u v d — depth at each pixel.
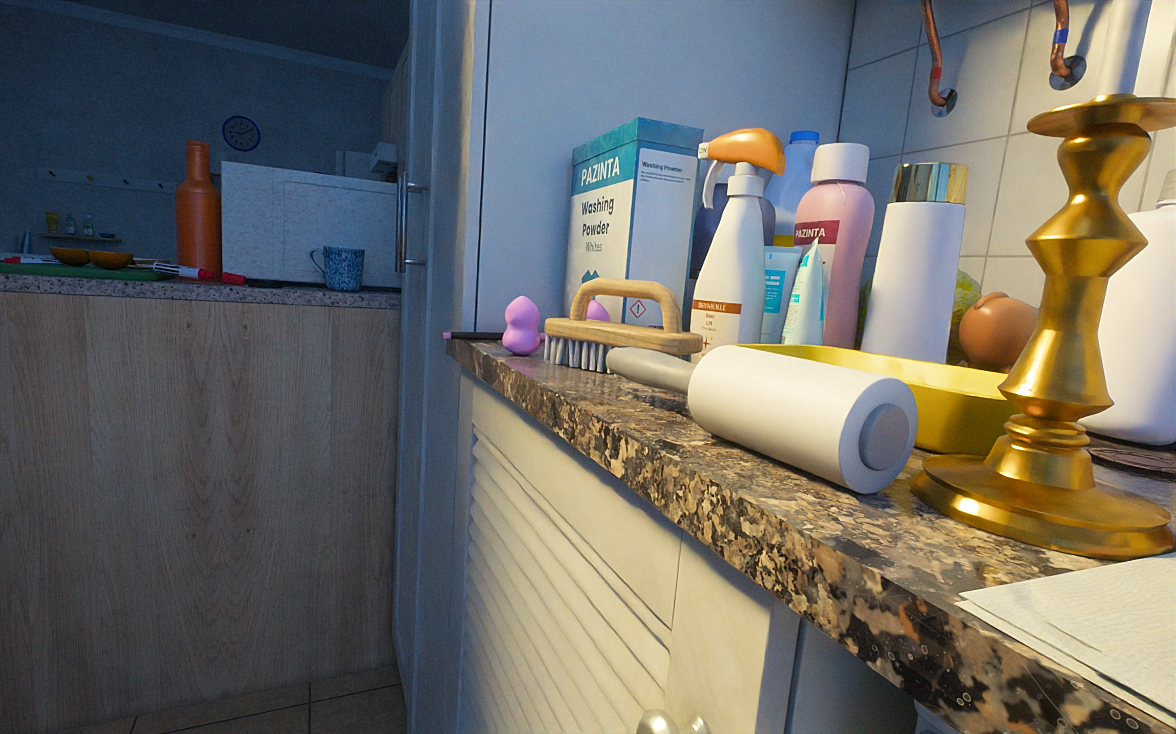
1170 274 0.371
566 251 0.825
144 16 4.520
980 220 0.776
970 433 0.313
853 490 0.253
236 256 1.304
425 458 1.070
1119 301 0.390
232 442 1.232
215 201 1.306
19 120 4.403
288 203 1.330
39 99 4.429
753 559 0.234
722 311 0.557
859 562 0.189
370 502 1.371
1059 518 0.211
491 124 0.754
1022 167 0.730
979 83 0.778
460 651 0.780
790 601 0.216
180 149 4.832
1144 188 0.623
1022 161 0.730
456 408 0.807
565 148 0.799
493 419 0.643
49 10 4.360
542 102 0.776
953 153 0.809
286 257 1.346
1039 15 0.714
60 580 1.149
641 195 0.617
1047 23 0.706
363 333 1.301
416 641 1.124
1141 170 0.625
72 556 1.151
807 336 0.530
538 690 0.532
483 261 0.780
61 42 4.425
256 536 1.282
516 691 0.575
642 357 0.393
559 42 0.772
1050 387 0.229
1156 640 0.148
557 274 0.826
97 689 1.207
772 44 0.906
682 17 0.837
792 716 0.269
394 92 3.724
